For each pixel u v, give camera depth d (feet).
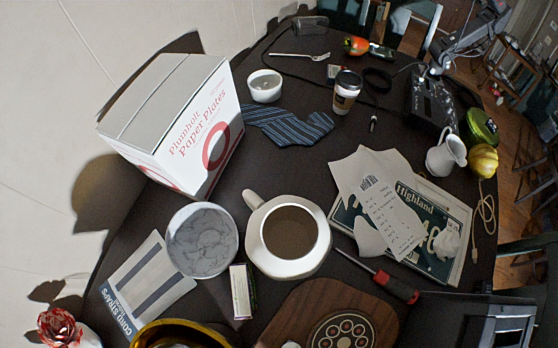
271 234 1.229
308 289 1.055
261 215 0.939
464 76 5.291
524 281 2.080
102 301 1.108
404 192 1.210
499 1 0.542
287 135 1.515
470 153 1.198
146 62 1.110
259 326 1.024
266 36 2.326
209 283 1.155
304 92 1.724
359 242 1.101
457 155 1.093
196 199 1.286
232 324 1.039
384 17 7.027
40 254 0.760
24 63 0.422
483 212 1.061
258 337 0.994
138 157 0.917
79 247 1.077
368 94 1.671
